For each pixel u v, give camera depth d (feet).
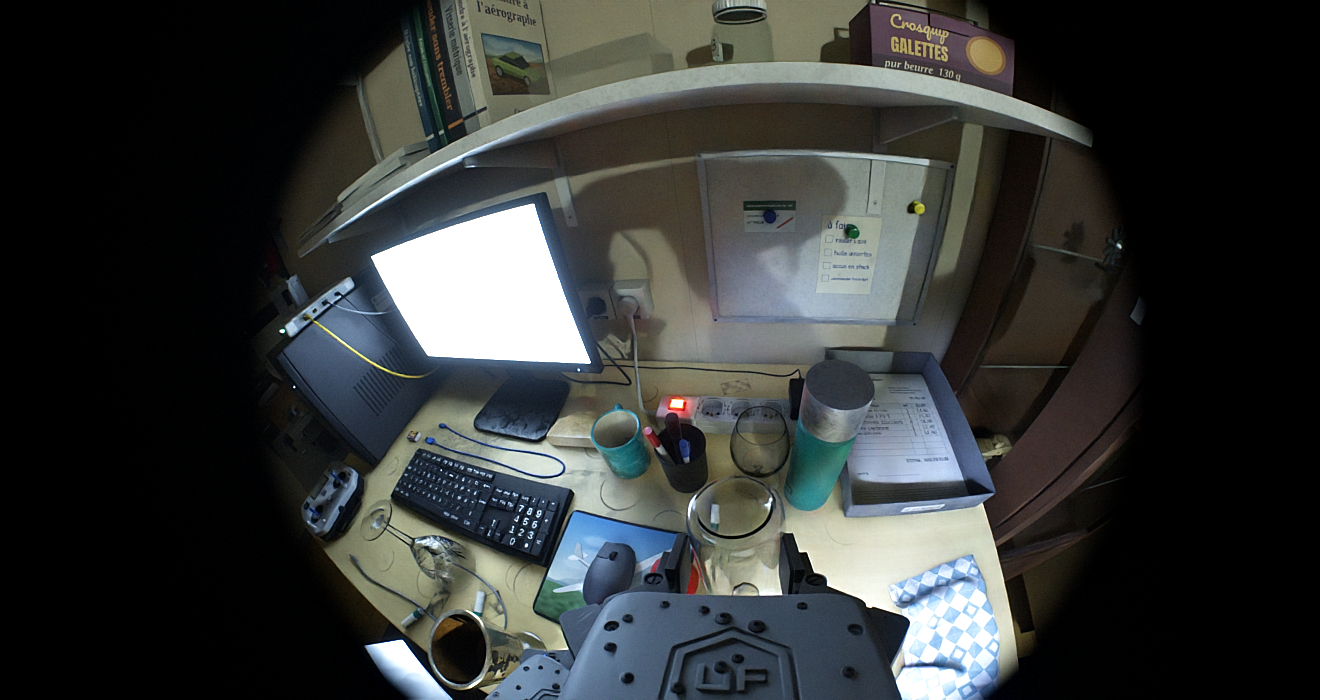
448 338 1.795
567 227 1.854
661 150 1.491
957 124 1.076
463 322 1.664
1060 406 0.832
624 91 0.686
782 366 2.216
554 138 1.454
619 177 1.614
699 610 0.298
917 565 1.062
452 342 1.813
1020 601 1.944
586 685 0.186
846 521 1.313
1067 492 0.746
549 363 1.756
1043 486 0.856
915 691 0.640
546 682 0.487
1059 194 1.006
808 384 1.001
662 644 0.245
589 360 1.677
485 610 1.049
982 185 1.225
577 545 1.343
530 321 1.563
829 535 1.276
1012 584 2.145
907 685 0.669
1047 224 1.137
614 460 1.501
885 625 0.291
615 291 1.954
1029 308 1.490
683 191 1.624
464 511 1.421
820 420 0.972
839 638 0.233
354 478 1.471
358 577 1.023
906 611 0.878
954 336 1.769
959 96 0.518
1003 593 0.813
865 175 1.362
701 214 1.695
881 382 1.946
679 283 2.005
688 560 0.537
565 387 2.216
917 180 1.303
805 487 1.249
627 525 1.423
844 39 0.974
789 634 0.250
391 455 1.814
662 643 0.247
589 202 1.731
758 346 2.225
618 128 1.433
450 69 0.734
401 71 1.130
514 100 0.974
